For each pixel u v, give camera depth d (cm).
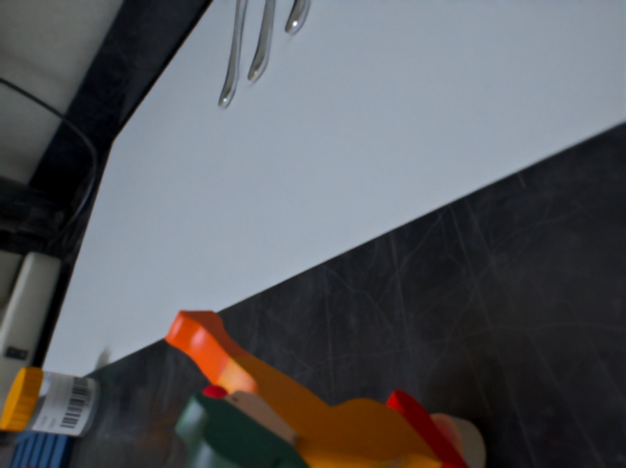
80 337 55.6
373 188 21.8
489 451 14.0
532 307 14.3
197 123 46.6
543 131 15.8
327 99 27.8
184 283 36.2
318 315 22.2
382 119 23.0
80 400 42.0
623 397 11.9
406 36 23.6
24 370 41.5
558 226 14.5
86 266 65.7
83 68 72.4
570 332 13.3
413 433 13.4
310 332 22.3
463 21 20.7
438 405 15.8
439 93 20.4
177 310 35.6
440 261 17.6
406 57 23.0
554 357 13.4
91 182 81.0
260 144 33.3
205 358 12.9
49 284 73.9
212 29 53.1
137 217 53.1
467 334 15.7
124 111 76.3
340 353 20.2
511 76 17.6
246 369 12.3
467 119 18.6
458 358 15.7
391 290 19.1
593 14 15.8
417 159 20.1
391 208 20.4
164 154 52.7
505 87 17.7
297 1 34.6
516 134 16.6
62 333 63.7
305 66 31.5
